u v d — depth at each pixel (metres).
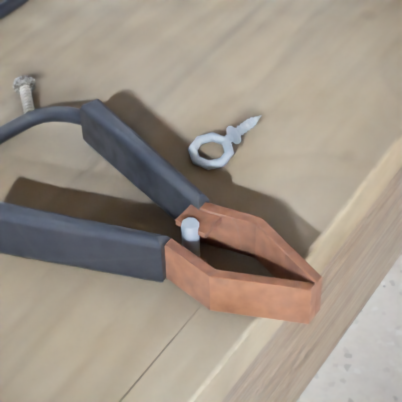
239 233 0.375
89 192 0.409
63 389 0.345
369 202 0.421
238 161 0.420
